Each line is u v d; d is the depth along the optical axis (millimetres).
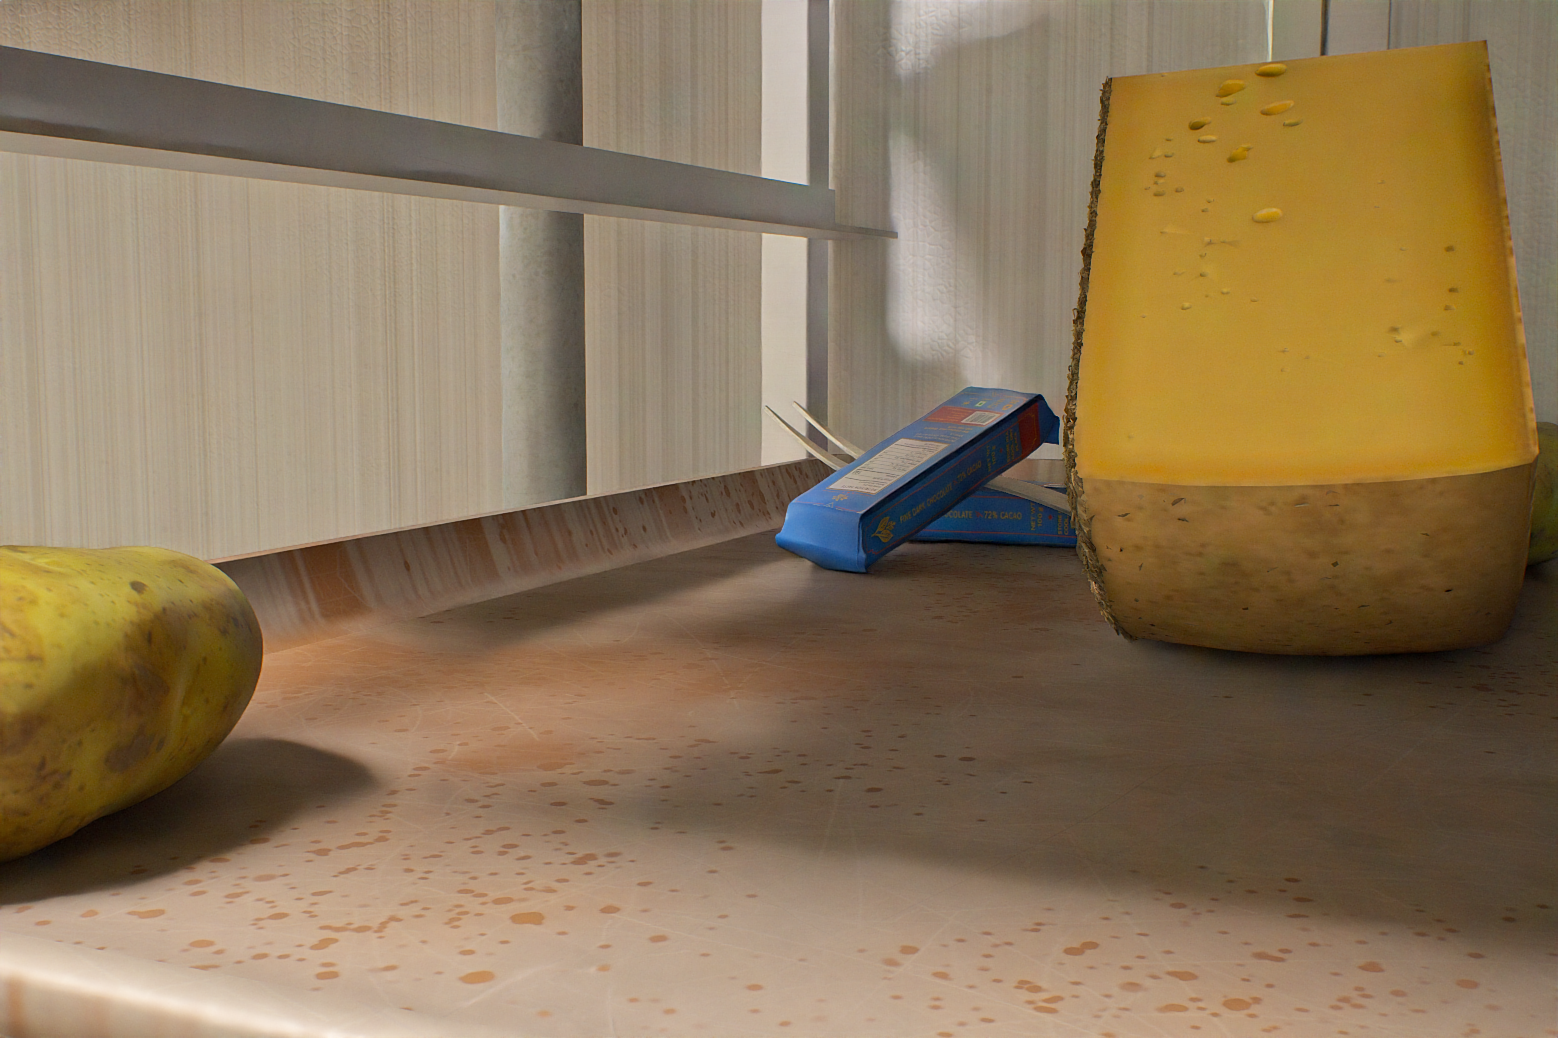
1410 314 375
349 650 457
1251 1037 210
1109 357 390
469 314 966
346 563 497
